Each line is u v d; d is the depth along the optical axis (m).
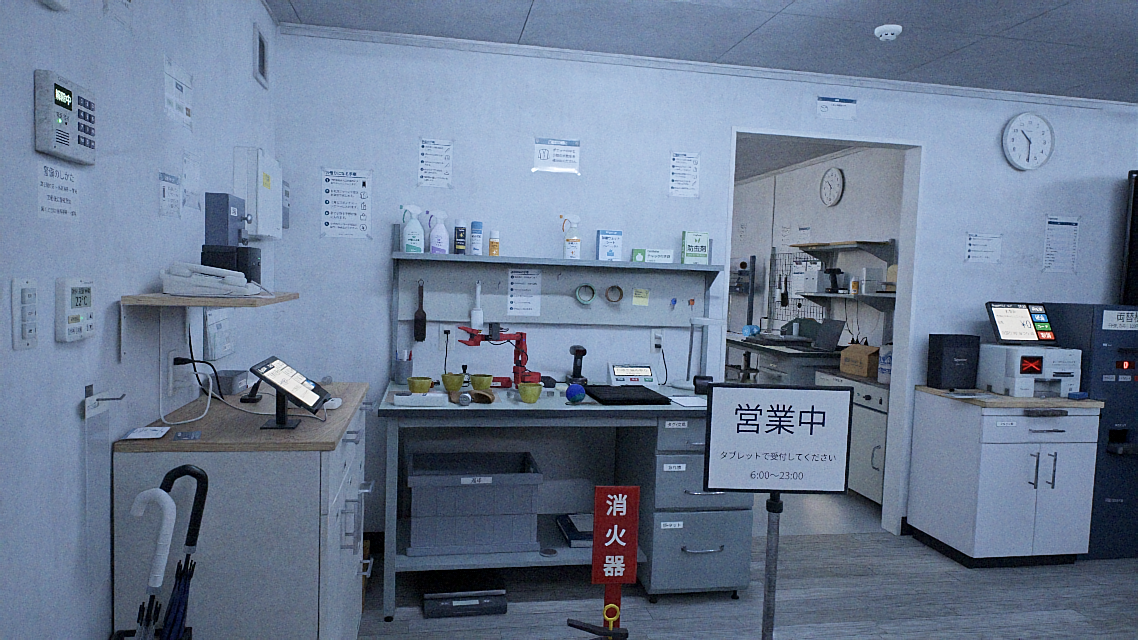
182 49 2.034
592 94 3.467
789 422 1.622
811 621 2.892
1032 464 3.464
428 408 2.714
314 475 1.711
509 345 3.478
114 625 1.653
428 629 2.717
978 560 3.506
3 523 1.231
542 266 3.447
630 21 3.021
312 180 3.263
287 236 3.260
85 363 1.509
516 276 3.426
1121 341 3.607
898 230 5.009
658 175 3.555
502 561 2.901
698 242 3.477
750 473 1.626
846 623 2.886
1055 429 3.458
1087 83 3.673
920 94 3.782
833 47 3.259
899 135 3.776
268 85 3.001
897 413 3.944
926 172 3.819
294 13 3.070
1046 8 2.725
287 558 1.713
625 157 3.518
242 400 2.149
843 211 5.690
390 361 3.381
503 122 3.400
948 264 3.881
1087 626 2.935
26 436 1.295
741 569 3.015
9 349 1.237
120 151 1.652
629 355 3.591
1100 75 3.532
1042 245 3.979
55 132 1.313
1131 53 3.196
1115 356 3.606
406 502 3.440
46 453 1.364
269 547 1.704
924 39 3.112
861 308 5.420
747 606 3.006
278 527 1.704
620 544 1.800
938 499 3.686
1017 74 3.564
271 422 1.872
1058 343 3.780
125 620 1.656
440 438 3.448
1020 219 3.942
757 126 3.630
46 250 1.347
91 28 1.500
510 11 2.956
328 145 3.265
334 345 3.330
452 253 3.399
